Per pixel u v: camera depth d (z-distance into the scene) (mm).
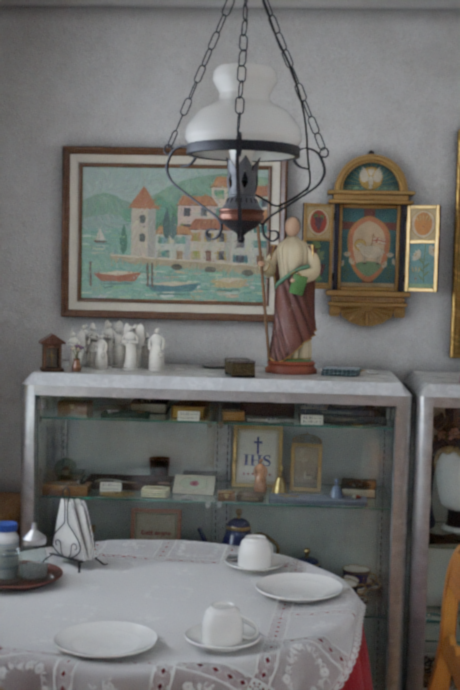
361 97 3098
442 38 3072
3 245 3195
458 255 3086
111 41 3131
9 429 3235
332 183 3121
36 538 2379
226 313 3139
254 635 2005
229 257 3139
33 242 3189
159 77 3130
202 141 1989
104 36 3132
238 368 2798
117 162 3134
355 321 3119
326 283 3085
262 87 2020
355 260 3115
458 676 2319
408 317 3135
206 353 3180
